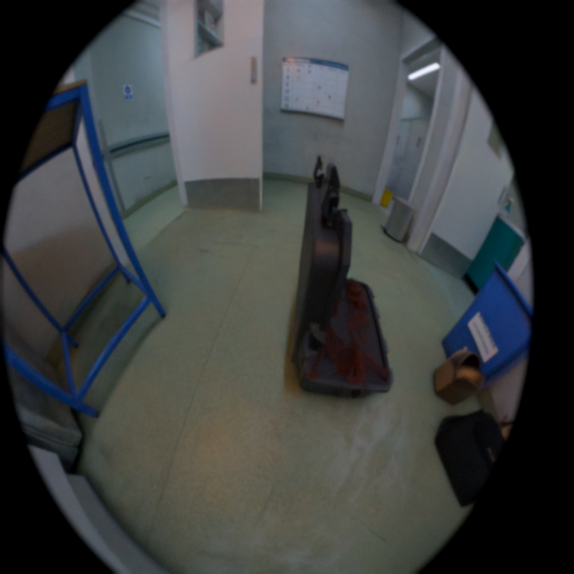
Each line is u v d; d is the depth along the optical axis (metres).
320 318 0.230
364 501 0.234
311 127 1.718
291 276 0.815
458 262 0.889
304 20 0.695
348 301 0.551
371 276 0.849
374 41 0.597
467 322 0.353
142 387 0.427
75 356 0.414
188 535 0.181
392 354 0.528
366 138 1.543
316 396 0.457
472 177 0.423
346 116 1.458
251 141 0.985
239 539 0.197
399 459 0.282
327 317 0.208
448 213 0.738
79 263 0.497
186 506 0.234
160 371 0.477
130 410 0.366
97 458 0.218
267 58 1.169
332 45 0.855
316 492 0.278
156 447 0.319
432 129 0.578
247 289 0.750
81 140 0.291
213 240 1.039
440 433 0.258
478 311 0.288
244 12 0.328
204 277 0.799
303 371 0.215
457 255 0.863
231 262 0.879
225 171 1.187
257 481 0.305
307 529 0.214
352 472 0.298
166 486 0.255
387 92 0.994
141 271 0.461
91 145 0.162
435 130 0.551
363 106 1.274
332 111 1.473
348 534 0.183
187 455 0.327
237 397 0.454
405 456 0.281
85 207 0.466
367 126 1.430
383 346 0.417
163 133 1.780
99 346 0.485
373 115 1.294
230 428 0.394
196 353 0.539
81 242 0.489
